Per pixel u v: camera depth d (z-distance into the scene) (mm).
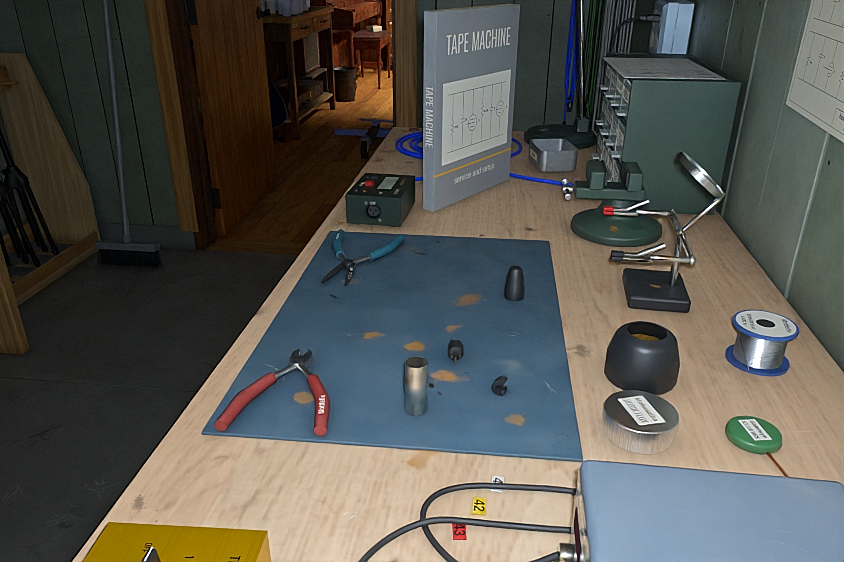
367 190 978
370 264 851
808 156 755
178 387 2202
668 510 363
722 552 338
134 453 1911
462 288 791
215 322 2592
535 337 691
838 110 683
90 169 3119
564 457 526
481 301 762
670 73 1021
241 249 3235
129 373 2274
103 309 2680
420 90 2792
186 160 3039
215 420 564
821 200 719
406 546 449
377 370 634
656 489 377
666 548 339
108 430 2003
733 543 343
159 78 2897
